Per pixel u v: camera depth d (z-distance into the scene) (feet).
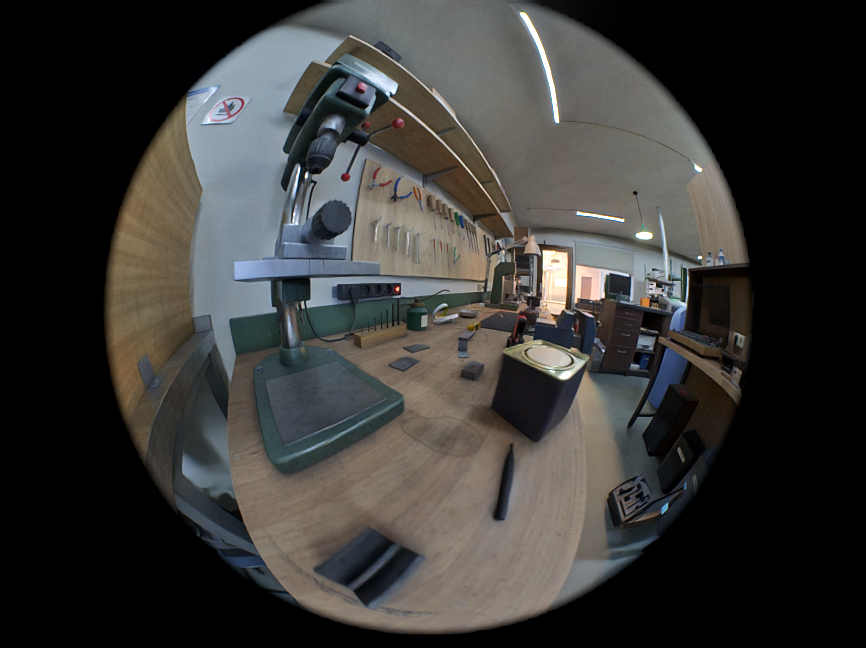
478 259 4.957
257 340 1.028
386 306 2.373
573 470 0.266
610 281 4.637
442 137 2.404
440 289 3.553
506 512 0.199
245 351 0.914
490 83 1.438
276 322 1.196
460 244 3.913
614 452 1.225
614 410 2.397
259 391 0.493
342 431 0.455
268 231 1.018
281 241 0.379
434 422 0.662
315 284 1.562
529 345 0.776
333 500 0.226
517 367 0.607
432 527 0.191
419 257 2.786
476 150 2.733
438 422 0.662
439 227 3.138
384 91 0.397
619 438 1.463
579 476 0.228
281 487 0.184
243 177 0.584
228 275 0.759
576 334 1.191
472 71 1.135
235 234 0.735
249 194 0.719
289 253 0.339
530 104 1.761
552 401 0.437
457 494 0.305
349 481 0.315
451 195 3.409
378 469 0.391
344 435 0.449
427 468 0.416
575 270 11.142
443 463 0.438
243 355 0.869
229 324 0.805
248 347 0.944
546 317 3.098
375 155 1.741
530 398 0.528
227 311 0.784
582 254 10.437
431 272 3.107
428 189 2.813
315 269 0.413
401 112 1.039
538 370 0.512
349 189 1.624
